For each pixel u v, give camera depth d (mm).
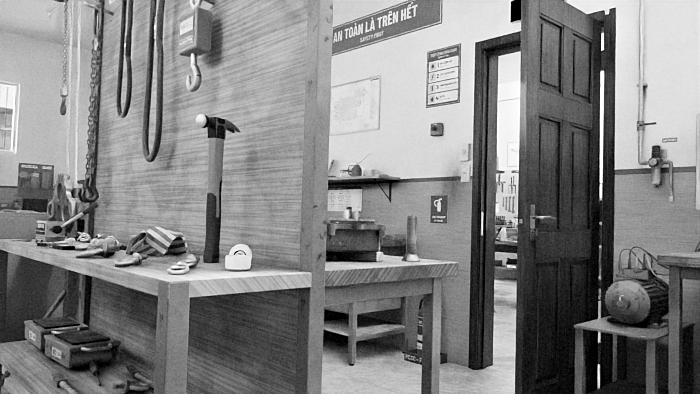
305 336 1090
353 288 1354
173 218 1598
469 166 3655
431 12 3966
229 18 1416
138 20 1869
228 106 1398
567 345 2757
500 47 3552
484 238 3600
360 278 1323
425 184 3935
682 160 2734
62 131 8121
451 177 3770
